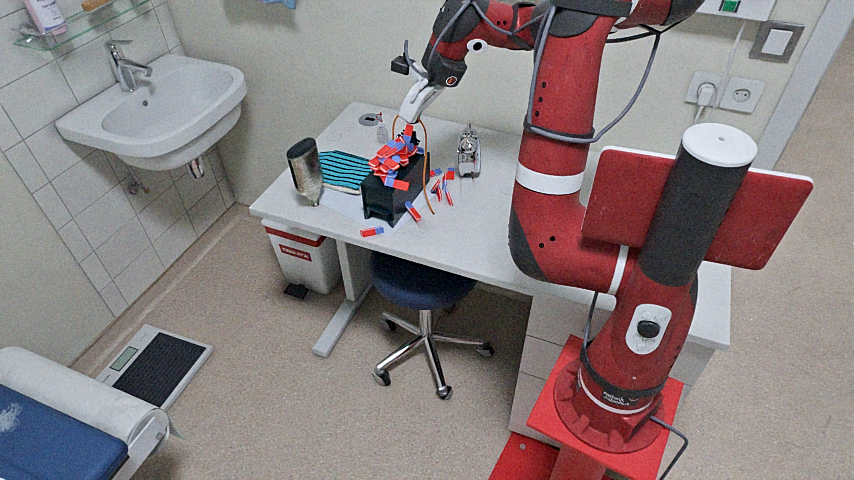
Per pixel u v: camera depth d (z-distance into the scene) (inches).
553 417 41.03
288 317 83.95
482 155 63.56
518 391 62.46
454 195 58.41
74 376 54.84
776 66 51.01
